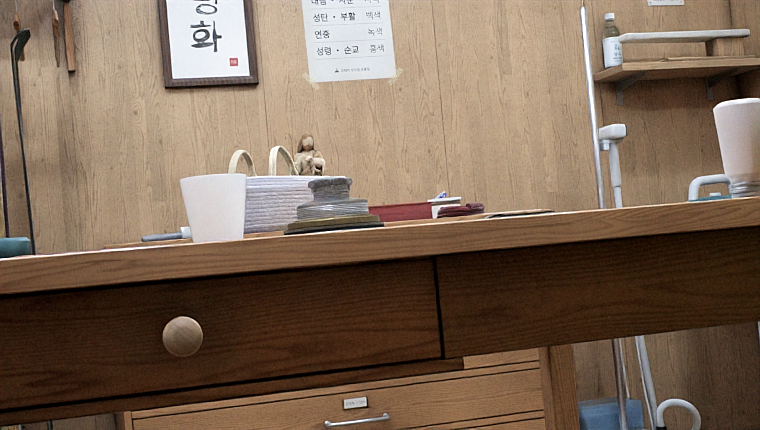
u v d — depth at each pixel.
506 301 1.054
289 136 3.504
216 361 0.972
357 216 1.110
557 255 1.072
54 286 0.900
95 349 0.944
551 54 3.784
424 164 3.626
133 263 0.919
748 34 3.788
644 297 1.096
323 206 1.114
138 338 0.955
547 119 3.763
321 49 3.552
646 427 3.789
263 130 3.481
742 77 3.958
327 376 1.000
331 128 3.545
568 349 1.815
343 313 1.008
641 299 1.095
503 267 1.055
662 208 1.063
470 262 1.046
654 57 3.897
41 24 3.311
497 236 1.013
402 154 3.607
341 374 1.003
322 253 0.965
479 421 2.950
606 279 1.085
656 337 3.824
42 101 3.297
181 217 3.390
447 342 1.034
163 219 3.374
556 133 3.769
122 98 3.364
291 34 3.528
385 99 3.603
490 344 1.046
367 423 2.862
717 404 3.874
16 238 1.308
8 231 3.012
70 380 0.936
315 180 1.135
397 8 3.636
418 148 3.624
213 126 3.437
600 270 1.084
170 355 0.961
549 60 3.780
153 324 0.959
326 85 3.550
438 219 2.939
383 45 3.613
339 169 3.543
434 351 1.030
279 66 3.510
